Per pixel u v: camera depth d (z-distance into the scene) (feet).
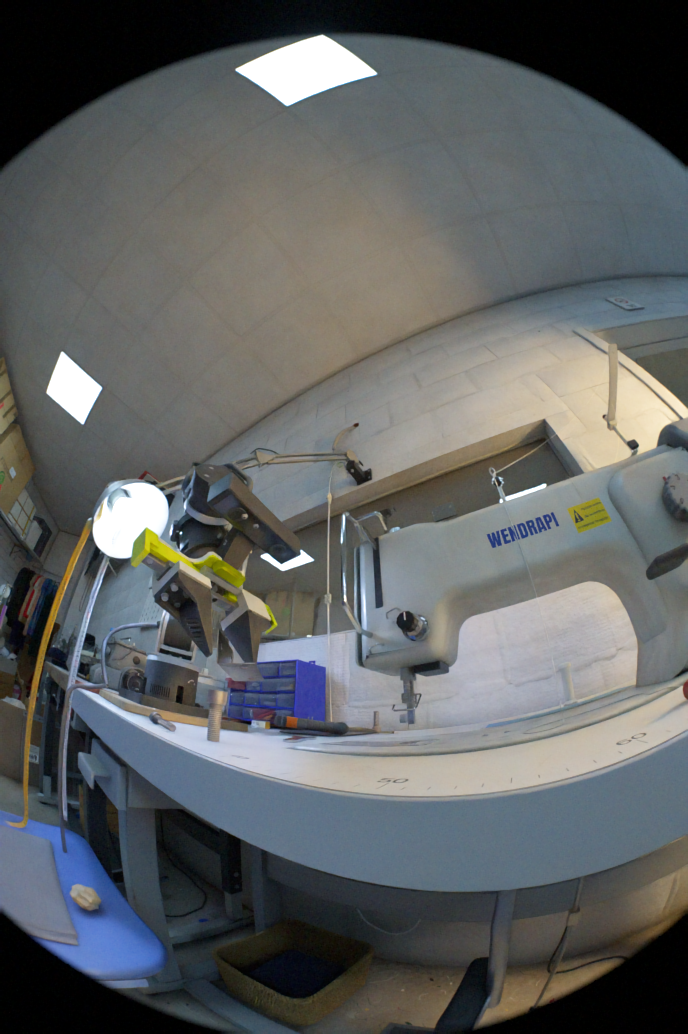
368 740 0.967
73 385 5.189
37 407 5.326
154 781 0.417
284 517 4.116
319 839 0.237
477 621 2.053
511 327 3.671
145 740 0.500
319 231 3.381
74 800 2.073
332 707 2.304
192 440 7.484
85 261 2.584
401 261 3.883
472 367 3.627
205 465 1.020
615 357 1.278
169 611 0.693
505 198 2.247
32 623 7.010
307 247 3.662
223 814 0.311
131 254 2.957
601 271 2.813
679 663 0.346
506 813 0.171
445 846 0.177
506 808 0.174
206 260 3.597
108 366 5.100
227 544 0.933
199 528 1.016
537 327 3.326
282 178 2.320
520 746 0.413
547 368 2.824
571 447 2.217
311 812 0.265
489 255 3.460
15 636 6.406
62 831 0.396
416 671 0.861
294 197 2.716
